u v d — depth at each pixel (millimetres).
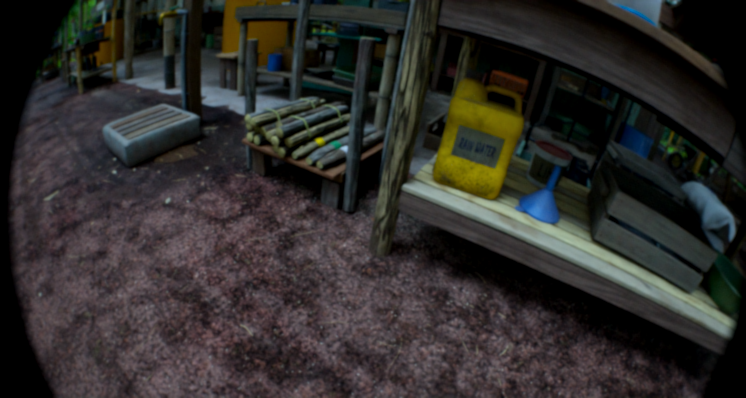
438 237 1010
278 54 1924
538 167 885
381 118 1619
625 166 1144
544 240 662
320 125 1069
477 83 669
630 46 373
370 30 3784
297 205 1032
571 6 398
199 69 1355
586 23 400
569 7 401
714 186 2523
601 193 680
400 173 741
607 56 409
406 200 778
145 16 5928
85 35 1847
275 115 1033
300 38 1097
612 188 649
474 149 715
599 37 400
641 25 320
